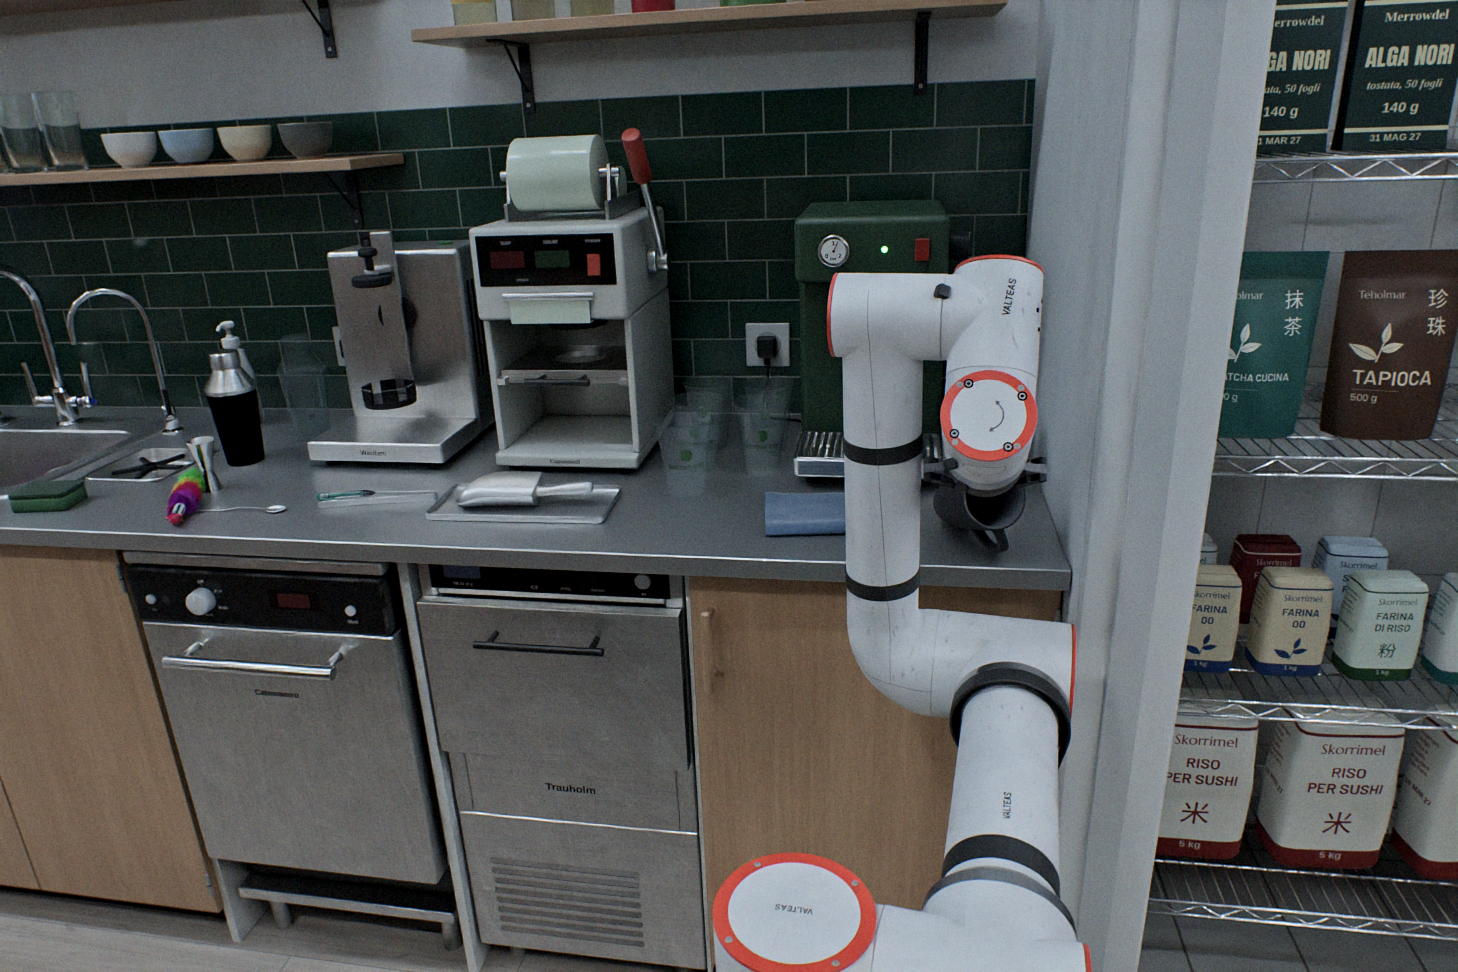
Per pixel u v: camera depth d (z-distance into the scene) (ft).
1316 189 5.235
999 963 2.077
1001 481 2.939
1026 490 4.821
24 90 6.392
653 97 5.696
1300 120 4.283
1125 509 3.629
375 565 4.726
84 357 7.032
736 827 4.922
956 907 2.258
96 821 5.783
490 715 4.993
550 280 4.952
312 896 5.814
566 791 5.186
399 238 6.280
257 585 4.874
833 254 4.732
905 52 5.371
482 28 5.092
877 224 4.669
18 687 5.511
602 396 5.921
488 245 4.947
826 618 4.418
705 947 5.420
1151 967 5.568
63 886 6.050
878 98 5.479
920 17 4.981
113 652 5.282
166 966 5.868
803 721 4.630
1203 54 3.062
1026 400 2.636
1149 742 3.945
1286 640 4.995
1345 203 5.233
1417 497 5.695
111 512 5.070
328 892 5.840
